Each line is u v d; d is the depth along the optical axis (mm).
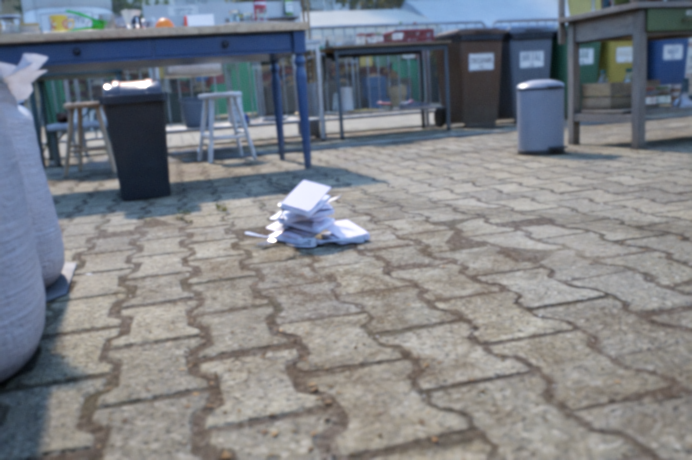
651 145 3612
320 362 961
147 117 2770
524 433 726
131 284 1464
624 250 1468
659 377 837
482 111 6238
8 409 874
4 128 1007
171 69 5375
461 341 1003
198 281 1450
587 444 694
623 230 1651
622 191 2218
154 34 3237
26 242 1004
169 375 951
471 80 6128
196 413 832
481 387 845
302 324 1128
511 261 1439
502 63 6419
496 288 1260
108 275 1557
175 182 3399
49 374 983
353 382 887
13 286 938
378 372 913
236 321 1167
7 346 923
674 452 665
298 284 1380
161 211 2478
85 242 1988
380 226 1914
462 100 6157
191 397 873
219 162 4385
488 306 1154
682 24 3370
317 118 5730
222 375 938
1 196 925
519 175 2779
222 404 852
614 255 1434
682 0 3391
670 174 2522
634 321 1034
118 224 2258
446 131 6004
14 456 748
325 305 1224
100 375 974
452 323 1089
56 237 1433
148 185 2843
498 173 2887
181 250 1774
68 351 1073
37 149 1429
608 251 1470
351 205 2315
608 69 6625
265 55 3598
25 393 919
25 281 972
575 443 698
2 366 921
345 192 2642
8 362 928
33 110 5138
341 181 2980
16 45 3093
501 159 3413
